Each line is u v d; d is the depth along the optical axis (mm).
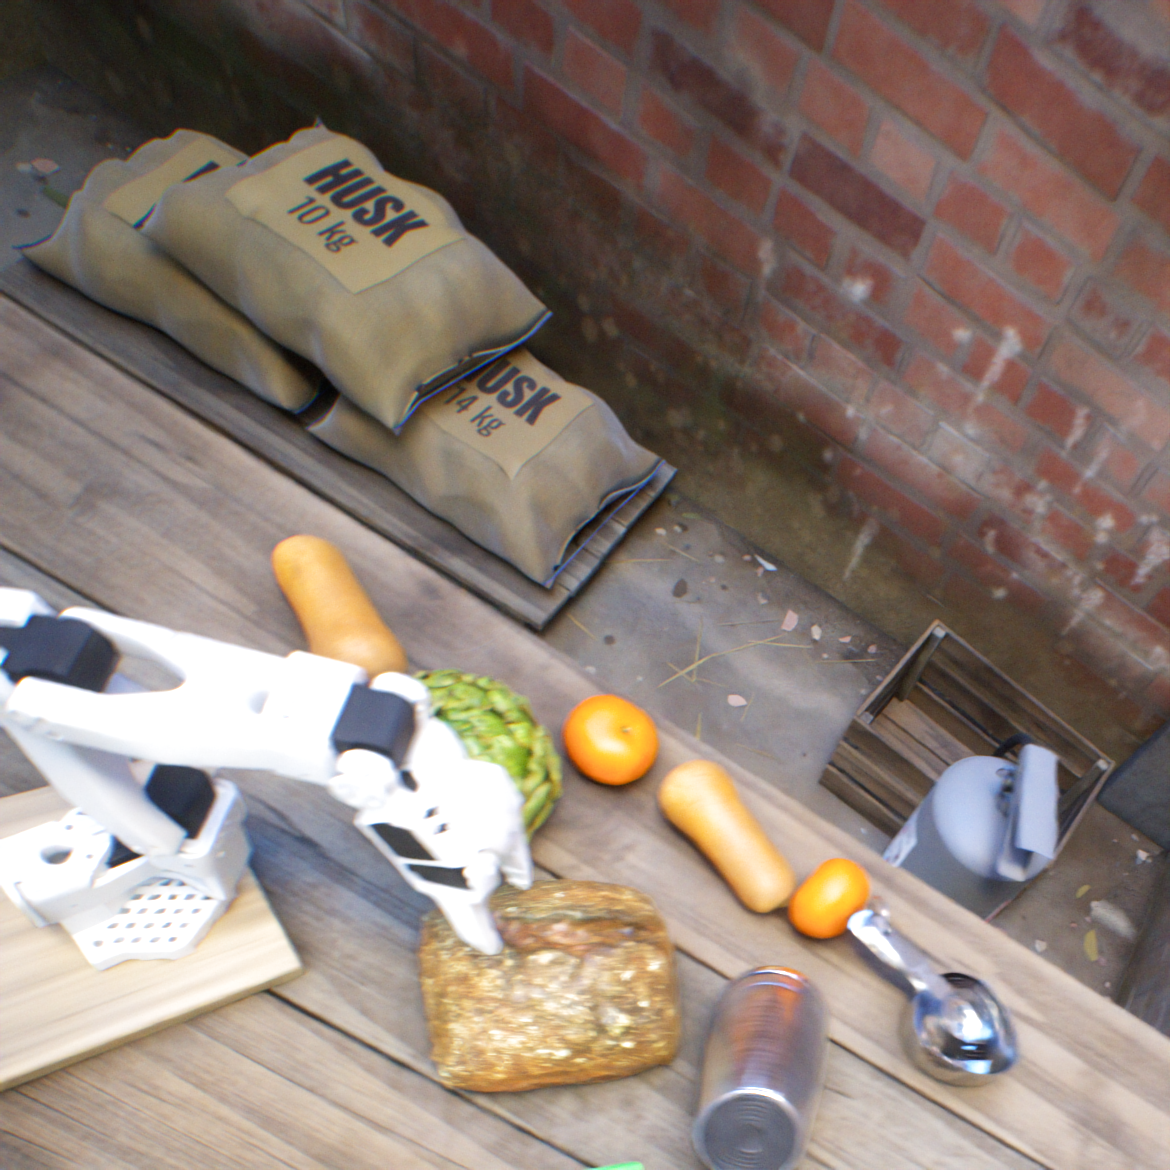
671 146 1634
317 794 735
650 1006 712
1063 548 1943
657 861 820
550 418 1817
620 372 2011
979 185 1511
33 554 715
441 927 685
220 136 1939
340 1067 682
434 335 1642
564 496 1817
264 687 483
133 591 733
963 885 1476
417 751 518
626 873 806
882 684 1933
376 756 478
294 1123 661
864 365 1805
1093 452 1766
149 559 745
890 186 1559
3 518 716
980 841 1431
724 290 1792
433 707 692
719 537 2201
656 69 1553
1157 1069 942
